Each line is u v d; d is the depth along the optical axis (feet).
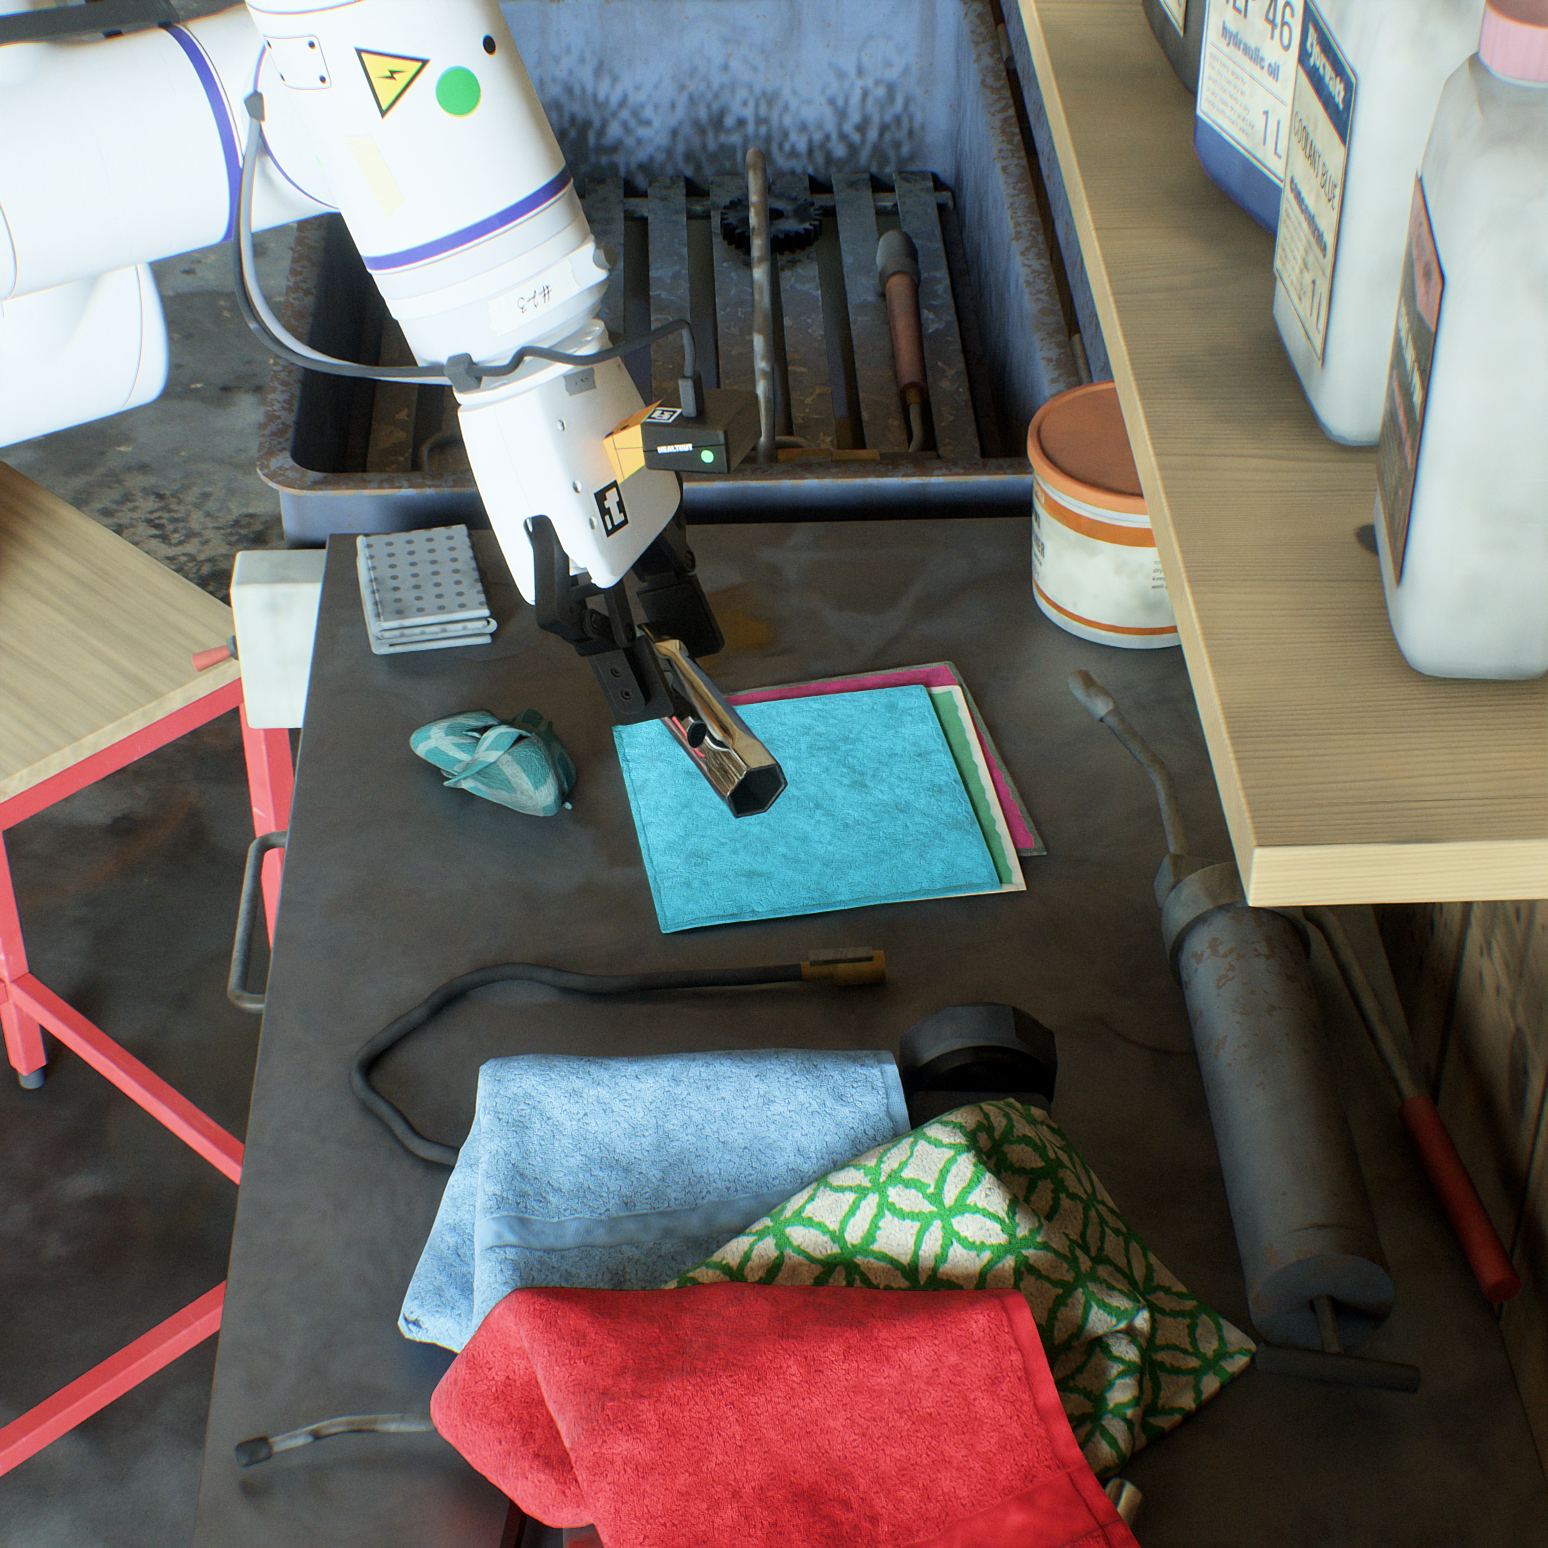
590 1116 4.624
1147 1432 4.311
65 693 6.784
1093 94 4.588
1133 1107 4.854
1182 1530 4.195
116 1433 8.071
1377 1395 4.383
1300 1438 4.321
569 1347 4.115
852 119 8.490
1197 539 3.626
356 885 5.301
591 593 4.604
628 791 5.495
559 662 5.824
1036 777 5.533
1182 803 5.471
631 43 8.333
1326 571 3.571
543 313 4.411
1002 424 7.439
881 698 5.686
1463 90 3.209
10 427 6.688
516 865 5.342
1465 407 3.164
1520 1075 4.726
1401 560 3.329
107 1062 8.576
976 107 7.872
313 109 4.324
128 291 6.664
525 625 5.922
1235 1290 4.544
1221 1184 4.718
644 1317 4.163
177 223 4.570
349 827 5.428
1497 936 4.838
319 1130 4.822
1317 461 3.763
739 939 5.182
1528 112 3.141
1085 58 4.688
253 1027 9.324
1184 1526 4.200
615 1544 3.961
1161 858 5.348
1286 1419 4.349
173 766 10.363
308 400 6.703
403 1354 4.453
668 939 5.183
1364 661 3.428
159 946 9.625
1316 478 3.732
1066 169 4.487
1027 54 7.666
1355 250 3.604
